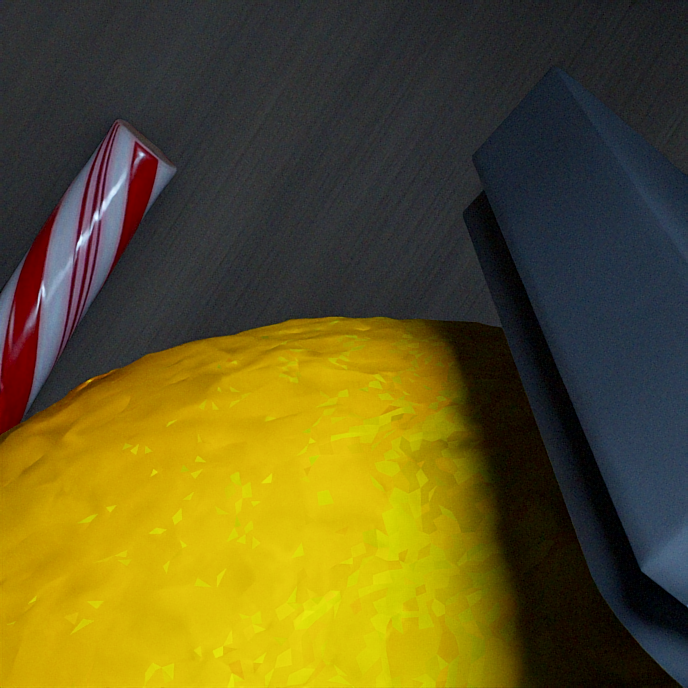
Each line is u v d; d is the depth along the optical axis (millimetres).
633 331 53
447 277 247
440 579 74
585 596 74
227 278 241
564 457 55
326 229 243
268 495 80
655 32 248
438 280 246
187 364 93
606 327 55
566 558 76
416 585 74
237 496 80
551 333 58
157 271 239
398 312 246
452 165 245
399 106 242
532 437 82
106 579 78
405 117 243
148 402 89
